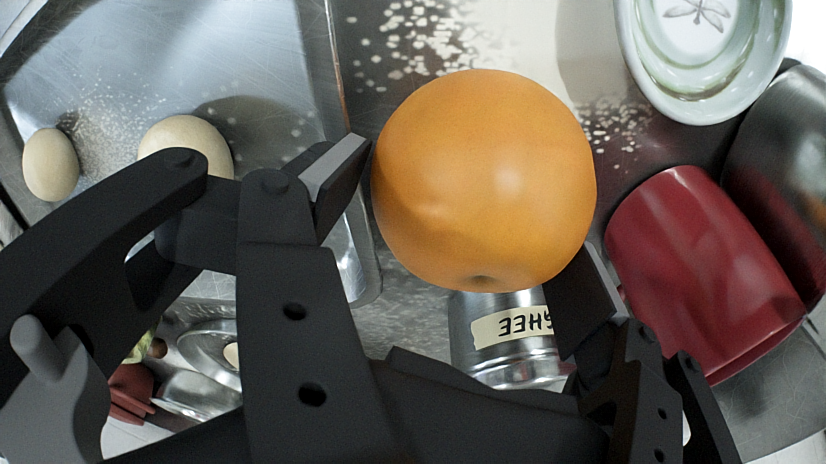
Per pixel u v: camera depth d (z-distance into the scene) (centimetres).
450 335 19.1
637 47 8.4
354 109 11.8
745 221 10.3
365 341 25.4
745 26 7.4
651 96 8.8
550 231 7.0
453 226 7.0
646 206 13.5
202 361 29.1
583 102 11.6
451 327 19.2
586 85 11.1
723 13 7.4
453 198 6.8
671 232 11.9
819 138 6.9
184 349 25.5
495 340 15.6
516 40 10.0
